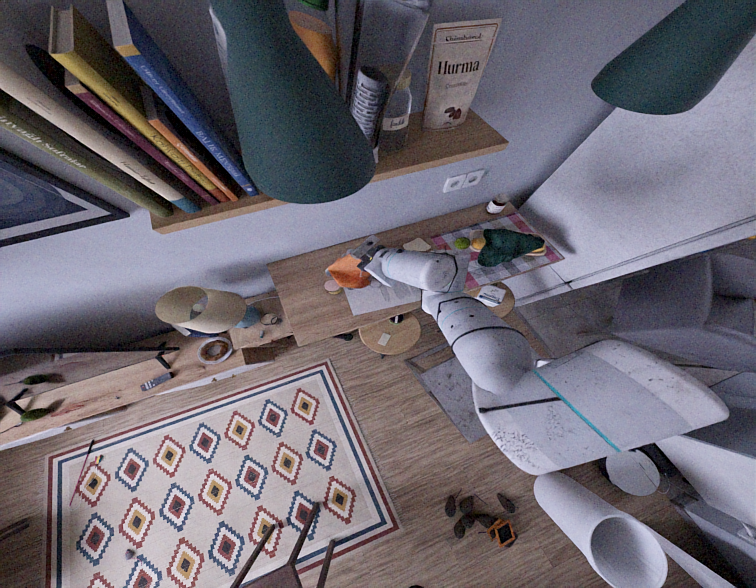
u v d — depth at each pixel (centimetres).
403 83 37.4
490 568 125.9
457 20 41.2
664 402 17.1
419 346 173.5
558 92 63.9
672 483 140.7
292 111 19.5
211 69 36.7
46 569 125.3
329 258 100.7
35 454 146.5
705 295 114.2
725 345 110.7
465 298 43.1
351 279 88.8
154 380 117.1
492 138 51.4
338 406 156.9
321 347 173.1
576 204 95.5
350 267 84.8
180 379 119.0
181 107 28.2
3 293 66.8
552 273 124.2
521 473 142.6
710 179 61.5
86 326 100.2
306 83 18.7
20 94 22.7
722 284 129.6
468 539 130.6
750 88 50.6
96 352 85.4
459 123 51.8
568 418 19.3
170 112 33.6
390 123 43.1
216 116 42.9
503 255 96.3
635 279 153.5
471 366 29.5
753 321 134.1
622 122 71.3
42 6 27.0
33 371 82.8
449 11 39.6
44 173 41.1
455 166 79.6
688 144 62.0
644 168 71.9
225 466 143.6
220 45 27.8
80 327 99.4
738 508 115.4
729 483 113.4
